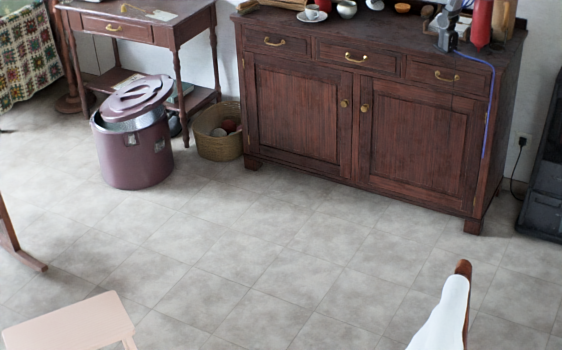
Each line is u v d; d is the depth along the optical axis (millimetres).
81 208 3571
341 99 3244
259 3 3366
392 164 3292
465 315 1551
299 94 3354
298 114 3420
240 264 3174
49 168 3891
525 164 3410
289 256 3203
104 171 3685
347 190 3593
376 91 3134
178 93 3795
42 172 3861
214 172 3779
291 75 3322
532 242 3195
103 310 2072
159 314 2940
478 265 3090
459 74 2869
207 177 3744
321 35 3091
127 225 3440
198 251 3259
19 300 3037
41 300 3033
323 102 3307
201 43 4063
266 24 3208
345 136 3344
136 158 3565
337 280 3060
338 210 3462
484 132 2966
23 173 3863
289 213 3460
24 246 3341
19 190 3729
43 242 3360
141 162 3587
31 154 4022
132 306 2984
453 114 2989
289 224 3391
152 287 3075
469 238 3242
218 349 2770
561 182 3024
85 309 2078
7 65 4221
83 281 3124
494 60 2789
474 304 2898
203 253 3246
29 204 3620
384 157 3294
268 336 2815
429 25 3006
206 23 3830
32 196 3678
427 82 2970
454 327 1319
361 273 3088
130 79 4260
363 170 3395
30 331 2010
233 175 3748
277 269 3136
